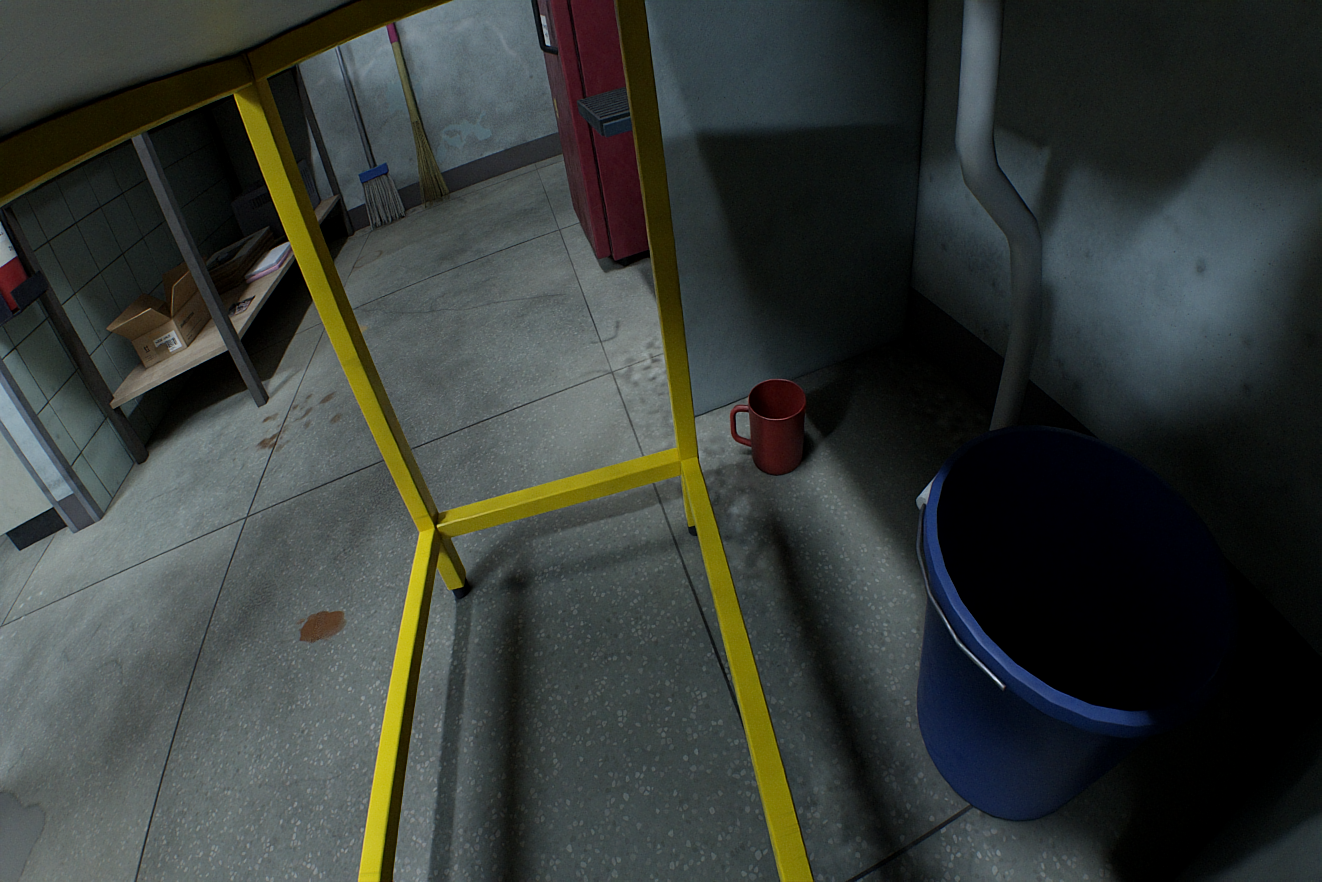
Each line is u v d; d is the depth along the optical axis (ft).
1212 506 1.655
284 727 2.333
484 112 8.306
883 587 2.315
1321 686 1.258
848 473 2.819
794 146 2.690
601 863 1.774
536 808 1.944
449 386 4.225
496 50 7.895
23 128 0.665
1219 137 1.326
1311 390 1.206
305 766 2.180
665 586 2.556
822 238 3.005
